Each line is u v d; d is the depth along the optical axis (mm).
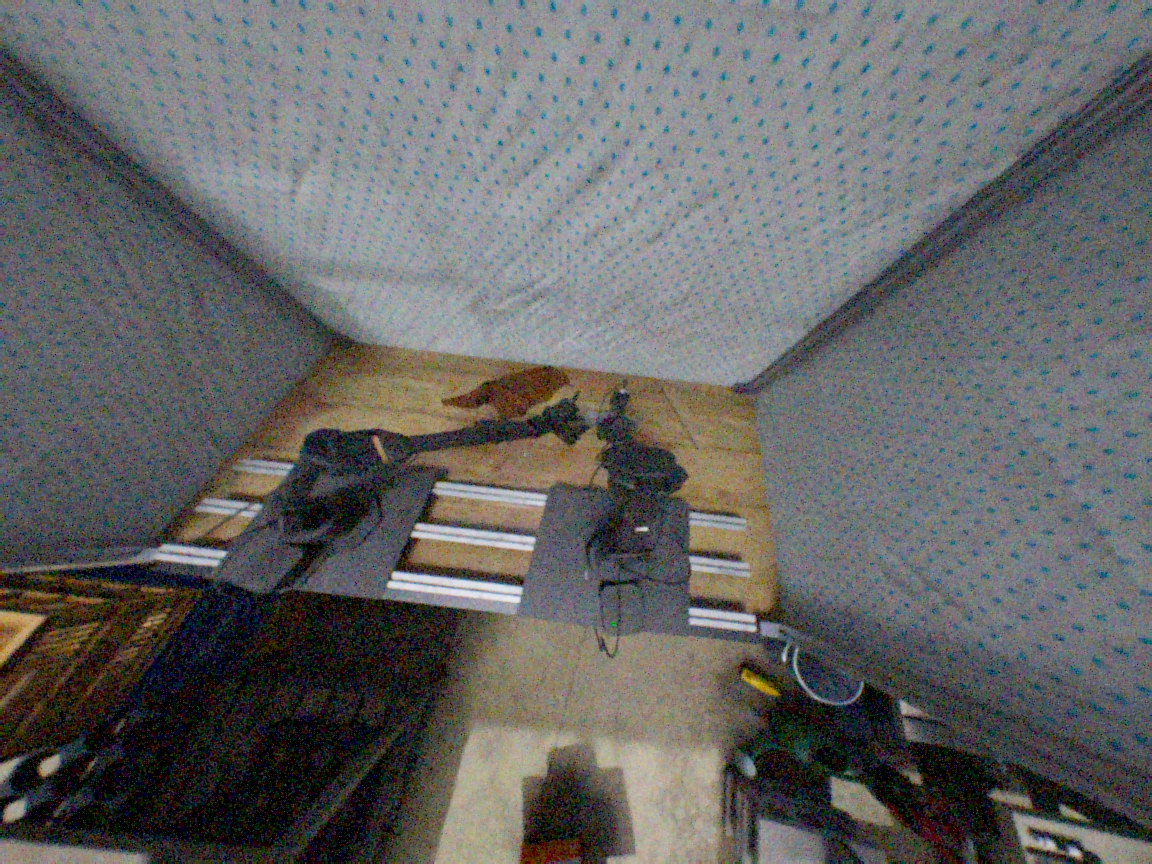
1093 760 247
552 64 350
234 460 764
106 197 512
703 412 929
